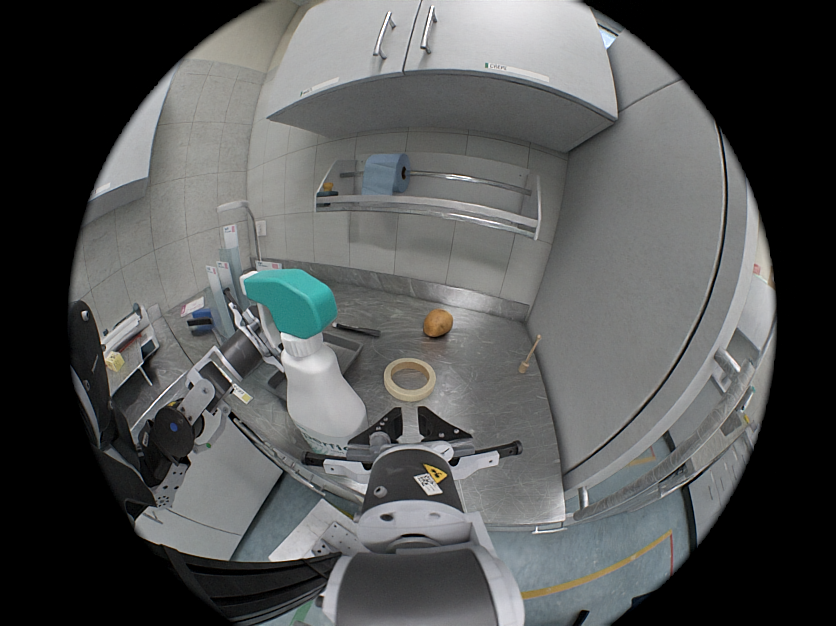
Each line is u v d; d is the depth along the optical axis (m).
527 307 0.656
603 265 0.273
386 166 0.428
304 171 0.605
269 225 0.769
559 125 0.247
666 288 0.121
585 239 0.340
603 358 0.244
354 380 0.382
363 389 0.366
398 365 0.414
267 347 0.227
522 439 0.296
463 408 0.355
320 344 0.149
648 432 0.108
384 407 0.338
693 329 0.075
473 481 0.233
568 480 0.214
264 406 0.279
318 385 0.149
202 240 0.542
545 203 0.489
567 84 0.117
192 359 0.297
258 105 0.405
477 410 0.352
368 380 0.388
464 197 0.549
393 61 0.164
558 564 0.347
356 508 0.704
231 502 0.325
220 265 0.272
